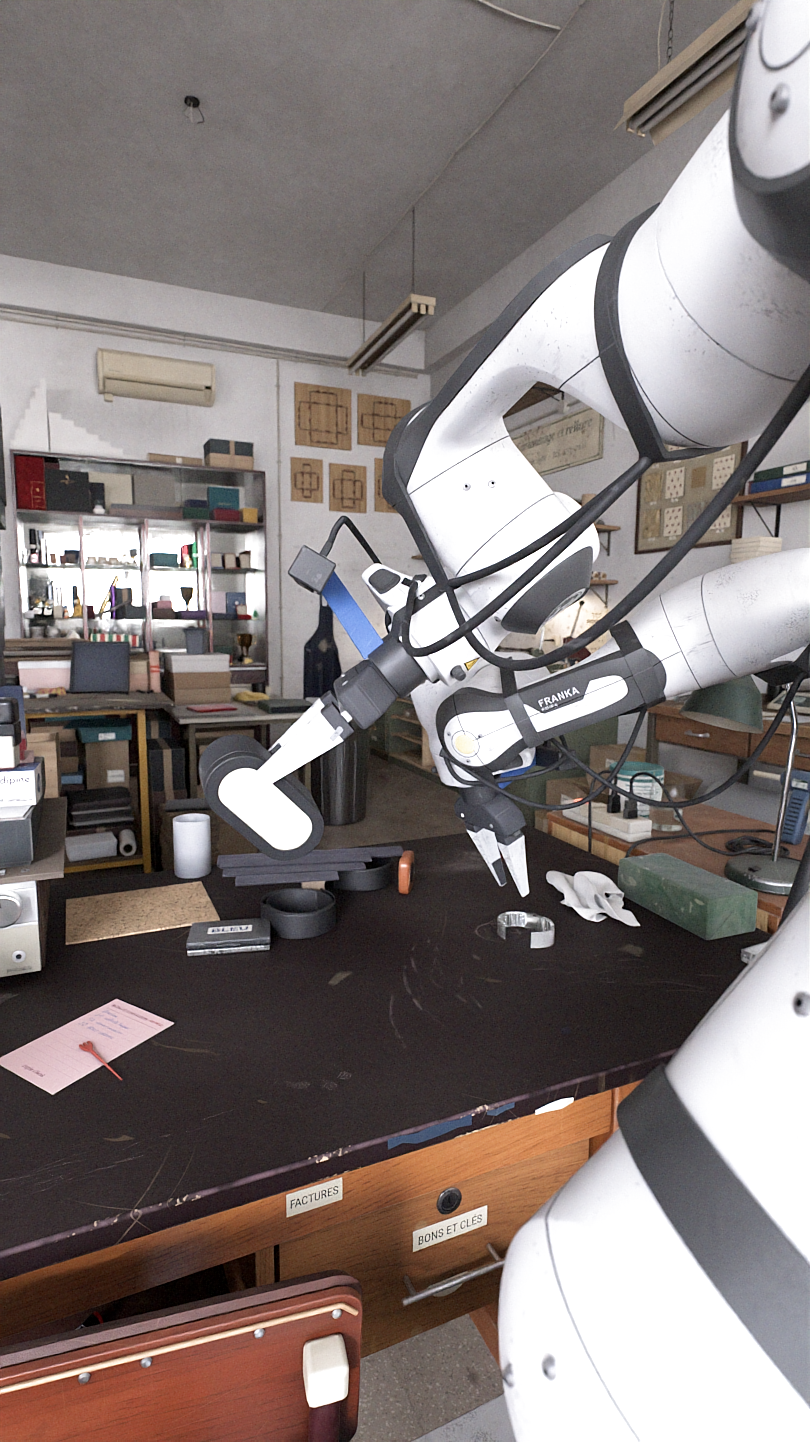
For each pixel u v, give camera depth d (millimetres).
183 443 5821
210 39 3191
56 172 4151
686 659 711
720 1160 182
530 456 5216
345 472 6359
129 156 4003
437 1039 802
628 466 4349
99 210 4535
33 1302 570
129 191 4331
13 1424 436
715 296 287
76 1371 436
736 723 1174
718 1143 189
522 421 5317
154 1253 605
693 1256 173
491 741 793
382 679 615
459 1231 756
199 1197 585
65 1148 634
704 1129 194
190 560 5661
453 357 6130
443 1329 1271
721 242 276
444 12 3042
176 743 3643
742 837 1445
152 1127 660
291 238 4855
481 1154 730
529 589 517
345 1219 676
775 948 215
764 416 327
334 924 1095
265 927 1044
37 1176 602
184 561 5666
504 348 412
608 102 3564
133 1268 599
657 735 3309
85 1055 765
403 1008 865
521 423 5330
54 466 5259
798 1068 184
